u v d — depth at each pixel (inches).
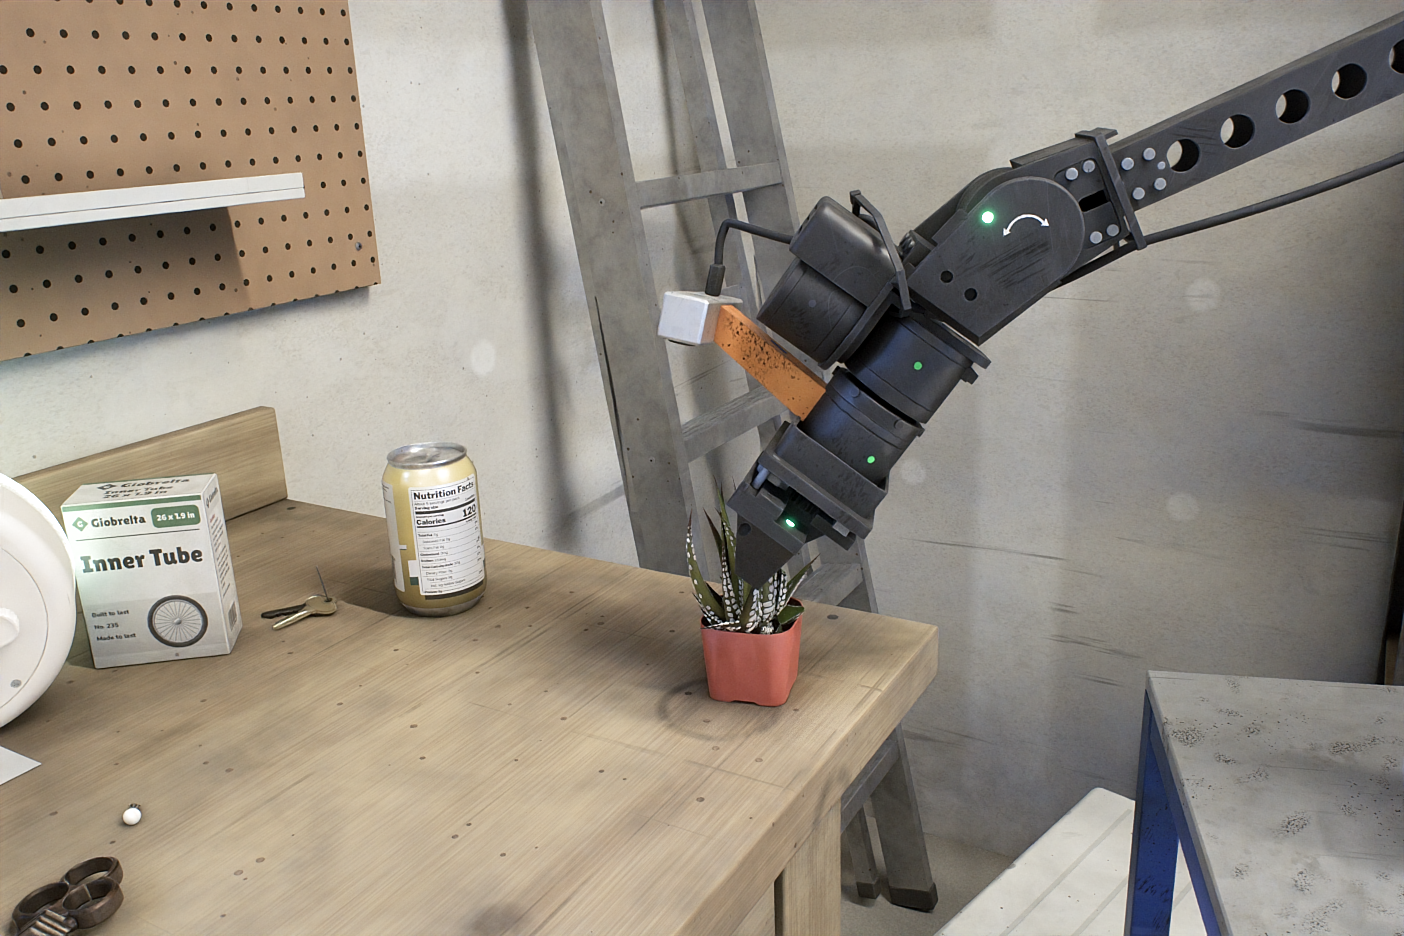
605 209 50.01
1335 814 29.43
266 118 40.34
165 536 29.57
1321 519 62.21
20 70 33.01
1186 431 64.43
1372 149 56.42
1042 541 70.42
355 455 47.04
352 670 29.69
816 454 24.26
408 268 48.33
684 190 53.37
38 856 22.63
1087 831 58.73
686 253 67.40
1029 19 62.57
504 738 26.23
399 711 27.58
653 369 50.72
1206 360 62.88
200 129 38.18
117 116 35.66
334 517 40.96
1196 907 53.04
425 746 26.02
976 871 76.41
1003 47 63.64
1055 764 74.14
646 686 28.32
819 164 70.87
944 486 72.65
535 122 54.26
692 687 28.19
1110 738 71.77
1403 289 57.39
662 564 53.03
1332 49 22.32
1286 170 58.49
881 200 69.53
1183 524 65.93
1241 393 62.46
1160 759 34.54
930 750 78.54
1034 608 71.89
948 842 79.46
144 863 22.29
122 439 38.09
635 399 51.60
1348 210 57.63
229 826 23.36
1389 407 59.13
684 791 23.97
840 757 25.73
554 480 58.95
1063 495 68.97
